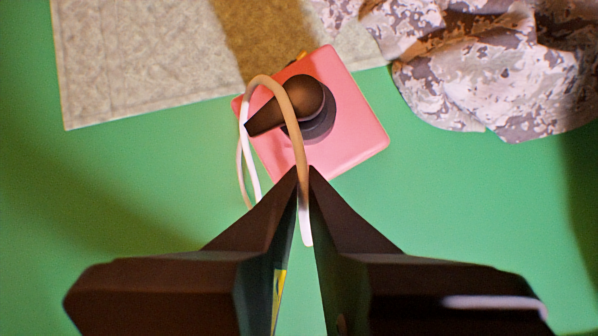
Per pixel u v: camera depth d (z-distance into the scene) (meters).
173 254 0.061
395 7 0.286
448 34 0.287
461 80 0.266
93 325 0.053
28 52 0.354
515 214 0.299
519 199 0.299
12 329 0.336
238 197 0.323
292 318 0.311
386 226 0.309
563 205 0.296
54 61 0.351
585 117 0.295
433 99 0.277
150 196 0.332
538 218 0.297
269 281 0.080
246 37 0.329
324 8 0.319
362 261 0.054
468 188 0.304
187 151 0.331
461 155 0.306
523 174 0.300
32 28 0.356
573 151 0.298
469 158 0.306
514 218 0.299
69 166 0.342
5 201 0.346
